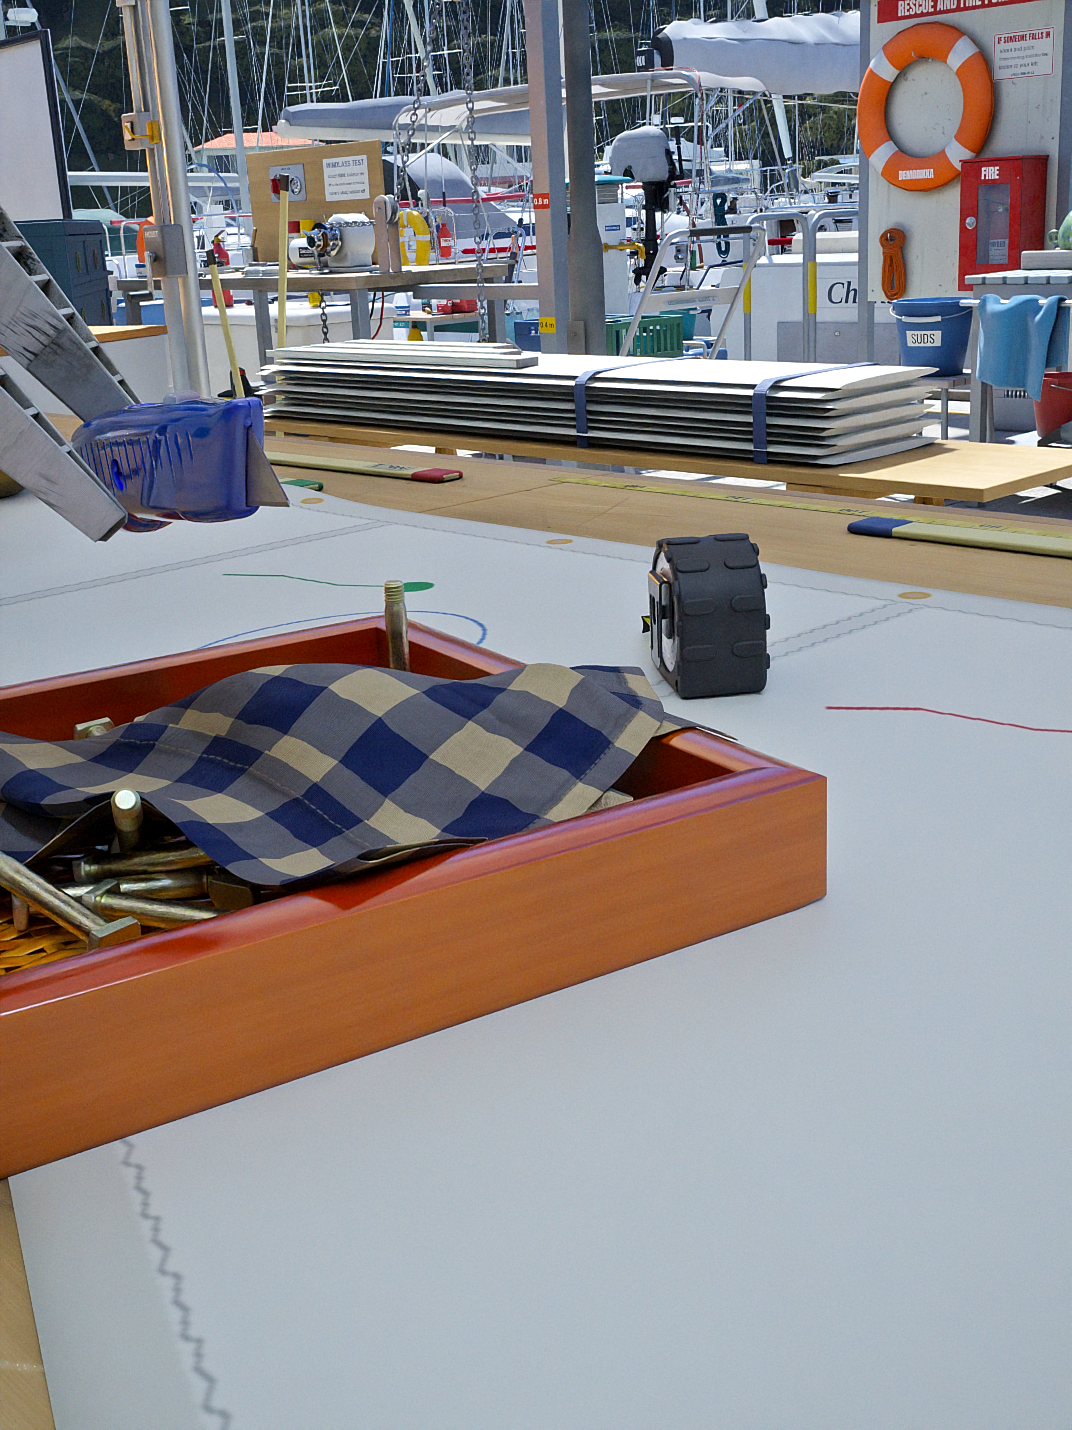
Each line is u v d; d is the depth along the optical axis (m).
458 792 0.478
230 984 0.384
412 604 0.887
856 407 2.434
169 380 3.995
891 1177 0.348
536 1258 0.327
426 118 12.994
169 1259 0.333
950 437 6.866
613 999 0.432
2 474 1.297
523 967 0.430
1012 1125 0.365
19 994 0.361
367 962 0.404
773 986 0.435
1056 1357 0.292
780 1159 0.356
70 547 1.097
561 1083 0.392
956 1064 0.391
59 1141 0.370
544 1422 0.283
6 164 7.207
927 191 7.558
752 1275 0.318
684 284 11.922
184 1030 0.380
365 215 6.729
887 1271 0.317
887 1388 0.286
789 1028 0.412
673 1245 0.329
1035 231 7.187
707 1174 0.352
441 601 0.891
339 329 7.870
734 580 0.680
